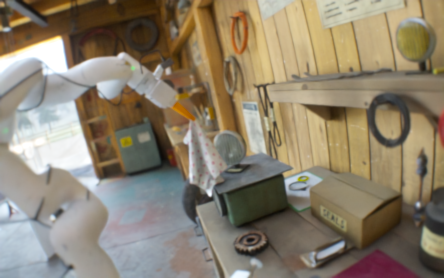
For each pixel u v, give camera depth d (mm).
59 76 557
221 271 1115
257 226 865
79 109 4726
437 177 604
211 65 2352
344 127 1018
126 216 3105
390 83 493
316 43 1035
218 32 2261
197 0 2118
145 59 4986
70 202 523
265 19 1391
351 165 1029
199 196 2384
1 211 4084
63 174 509
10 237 2882
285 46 1285
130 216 3086
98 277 444
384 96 490
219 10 2069
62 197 478
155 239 2458
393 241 583
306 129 1323
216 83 2390
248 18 1594
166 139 5486
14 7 2897
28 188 404
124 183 4469
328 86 720
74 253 414
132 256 2209
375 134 542
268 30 1400
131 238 2545
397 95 482
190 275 1837
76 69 585
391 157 792
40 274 1998
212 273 1818
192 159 861
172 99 789
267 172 875
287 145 1586
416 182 692
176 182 3992
